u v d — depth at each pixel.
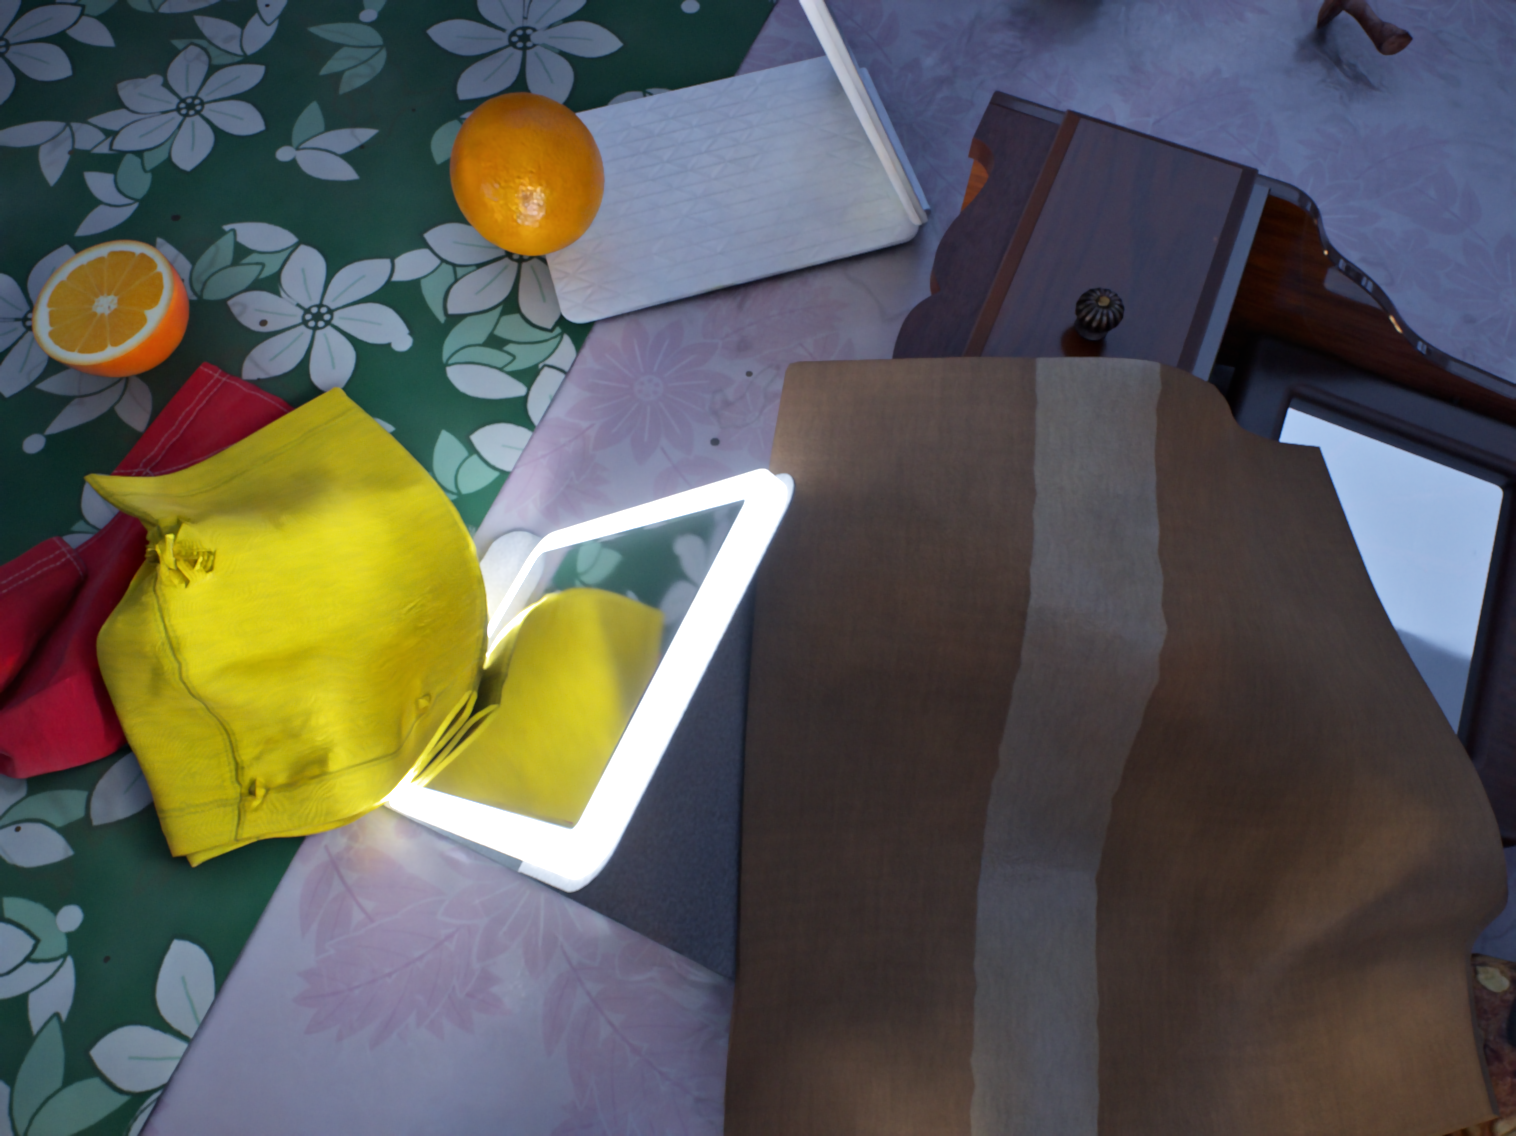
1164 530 0.403
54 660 0.510
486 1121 0.446
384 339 0.590
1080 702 0.405
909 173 0.628
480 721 0.447
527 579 0.514
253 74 0.665
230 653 0.480
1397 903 0.434
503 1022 0.460
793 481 0.362
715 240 0.611
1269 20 0.686
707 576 0.351
